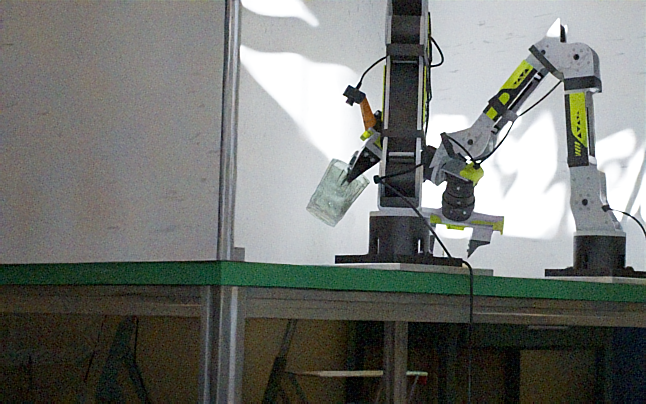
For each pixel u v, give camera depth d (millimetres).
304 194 3376
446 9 3537
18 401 3654
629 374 4782
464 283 2215
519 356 4867
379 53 3575
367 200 3525
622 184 3140
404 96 2393
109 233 2033
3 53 2259
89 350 3246
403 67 2414
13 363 3413
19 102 2227
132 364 3401
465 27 3496
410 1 2459
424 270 2171
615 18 3188
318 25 3431
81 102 2124
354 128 3497
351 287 2046
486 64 3433
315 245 3394
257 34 3296
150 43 2016
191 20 1960
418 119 2342
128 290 2031
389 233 2240
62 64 2156
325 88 3435
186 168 1944
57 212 2134
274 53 3327
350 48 3496
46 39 2184
